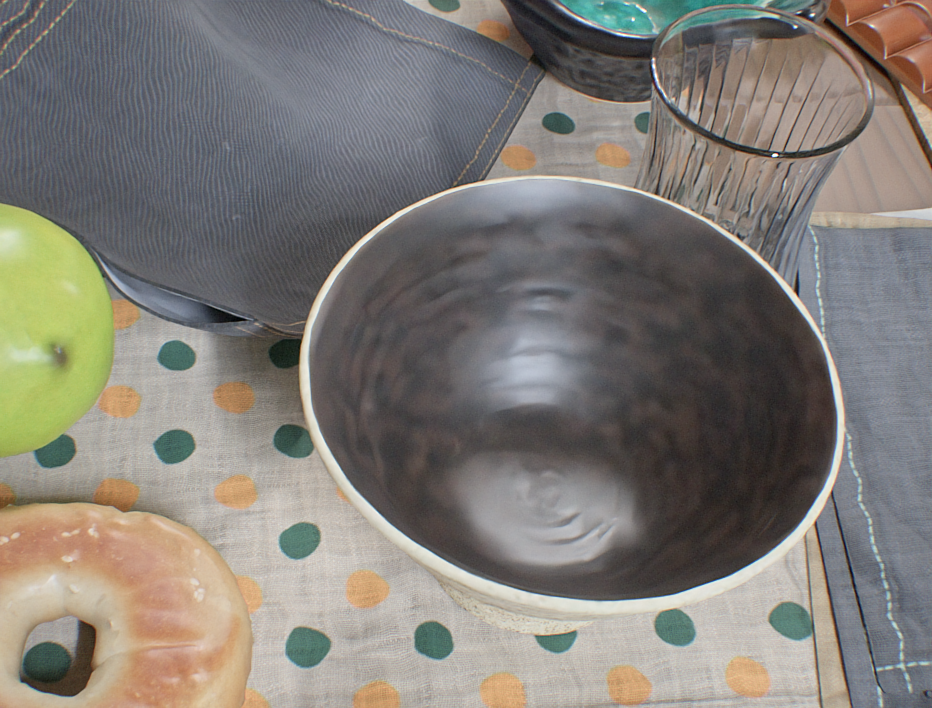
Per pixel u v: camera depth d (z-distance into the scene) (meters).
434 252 0.386
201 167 0.462
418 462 0.384
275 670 0.378
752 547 0.335
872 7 0.556
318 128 0.491
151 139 0.460
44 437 0.381
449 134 0.496
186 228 0.454
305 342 0.351
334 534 0.404
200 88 0.468
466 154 0.493
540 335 0.405
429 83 0.510
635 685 0.385
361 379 0.371
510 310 0.402
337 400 0.354
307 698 0.374
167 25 0.470
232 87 0.473
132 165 0.456
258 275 0.445
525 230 0.394
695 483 0.384
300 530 0.404
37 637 0.377
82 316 0.376
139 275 0.405
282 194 0.473
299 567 0.397
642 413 0.401
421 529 0.363
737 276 0.384
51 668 0.372
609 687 0.384
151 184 0.455
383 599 0.393
